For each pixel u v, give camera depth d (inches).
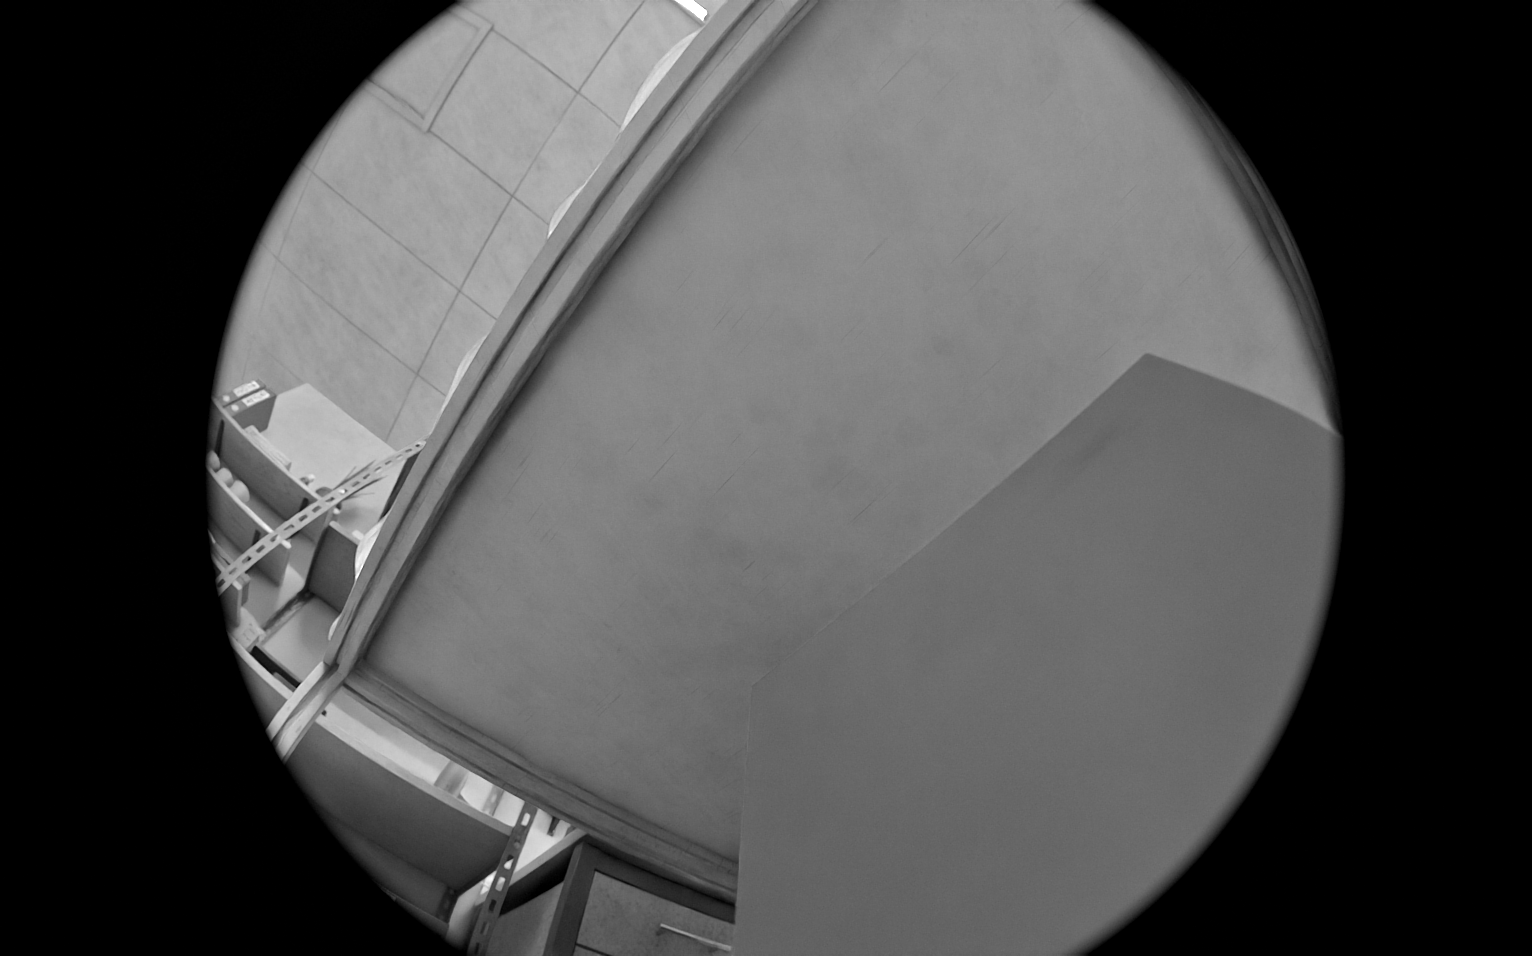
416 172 89.36
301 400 72.72
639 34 80.11
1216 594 5.33
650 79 15.93
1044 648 6.88
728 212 16.77
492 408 18.11
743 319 18.29
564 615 24.37
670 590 23.58
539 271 16.06
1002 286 17.61
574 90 84.23
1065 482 8.64
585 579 23.40
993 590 8.40
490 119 85.76
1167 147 15.22
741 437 20.25
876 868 6.53
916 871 6.06
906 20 14.09
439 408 110.80
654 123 14.27
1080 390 19.16
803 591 23.48
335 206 91.18
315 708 22.40
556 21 78.53
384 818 38.33
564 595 23.83
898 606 10.15
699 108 14.02
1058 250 17.00
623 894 34.23
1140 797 4.62
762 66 14.82
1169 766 4.59
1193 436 6.95
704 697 26.60
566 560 22.96
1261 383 18.73
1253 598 4.92
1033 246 16.98
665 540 22.40
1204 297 17.41
